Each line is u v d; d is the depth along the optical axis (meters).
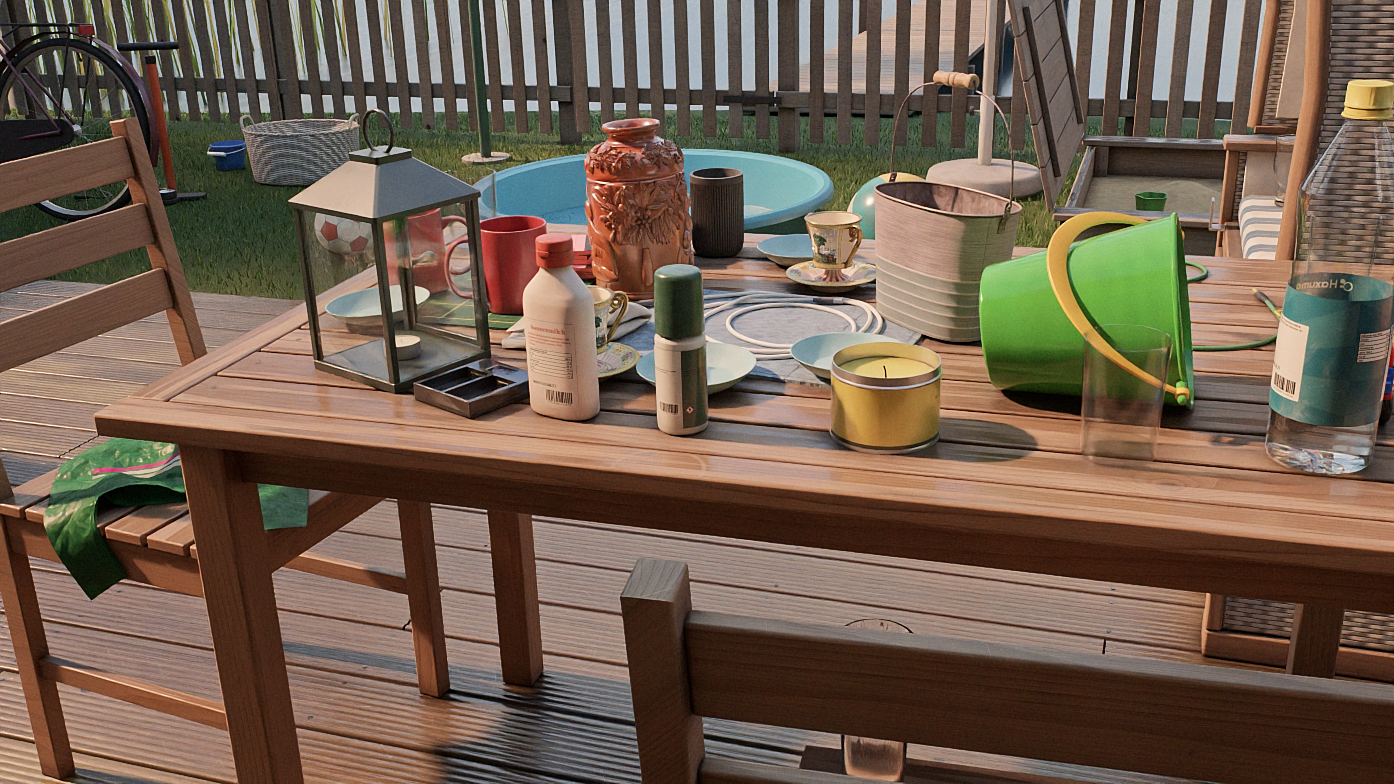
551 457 1.198
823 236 1.613
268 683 1.475
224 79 6.987
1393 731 0.611
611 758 2.002
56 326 1.927
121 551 1.760
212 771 2.003
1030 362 1.246
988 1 5.147
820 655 0.671
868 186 4.189
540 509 1.302
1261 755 0.635
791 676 0.682
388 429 1.269
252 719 1.479
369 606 2.440
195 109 7.108
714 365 1.386
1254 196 3.000
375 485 1.350
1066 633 2.298
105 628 2.393
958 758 1.980
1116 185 4.809
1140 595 2.402
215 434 1.291
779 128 6.191
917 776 1.229
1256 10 5.359
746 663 0.686
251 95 6.969
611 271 1.613
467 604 2.437
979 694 0.658
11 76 5.203
